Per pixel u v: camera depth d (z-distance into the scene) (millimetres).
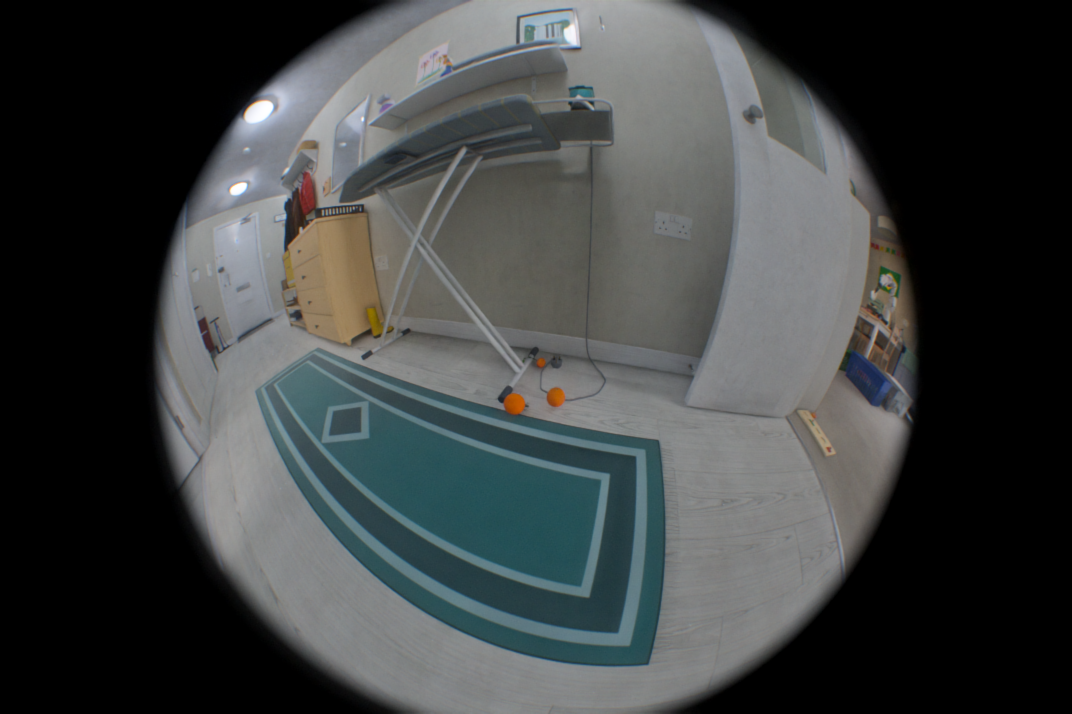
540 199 710
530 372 875
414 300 1140
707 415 624
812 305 327
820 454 312
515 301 954
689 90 273
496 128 402
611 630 163
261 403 526
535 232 782
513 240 823
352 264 958
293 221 1035
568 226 734
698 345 774
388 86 447
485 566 286
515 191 717
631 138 489
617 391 767
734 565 199
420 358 963
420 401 695
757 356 491
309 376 771
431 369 883
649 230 647
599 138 447
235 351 1036
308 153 660
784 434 463
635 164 540
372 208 918
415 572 248
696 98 285
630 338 868
